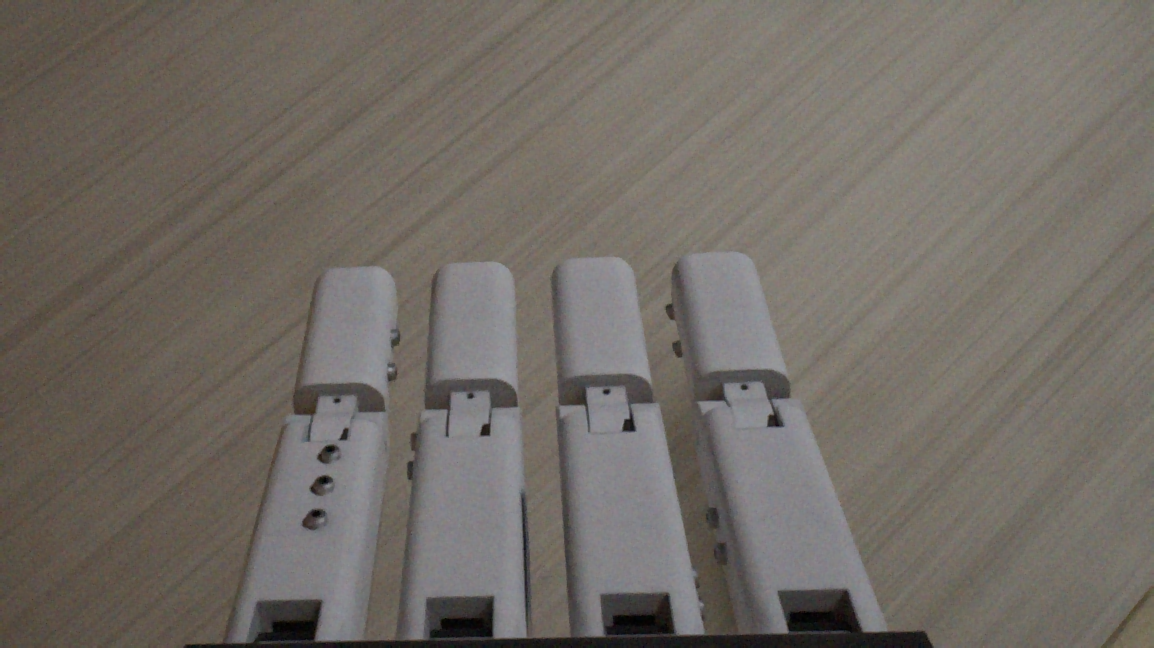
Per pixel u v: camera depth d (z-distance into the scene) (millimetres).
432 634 144
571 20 615
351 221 574
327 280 210
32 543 520
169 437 539
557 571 555
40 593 517
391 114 588
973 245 625
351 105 586
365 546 159
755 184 612
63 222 551
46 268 546
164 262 555
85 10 574
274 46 586
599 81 610
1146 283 638
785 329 598
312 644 124
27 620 513
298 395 190
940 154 634
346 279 210
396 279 571
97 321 544
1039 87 652
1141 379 625
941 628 579
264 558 154
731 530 155
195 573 529
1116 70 663
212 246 560
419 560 152
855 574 145
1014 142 642
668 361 585
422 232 578
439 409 190
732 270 203
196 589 527
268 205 569
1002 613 586
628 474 164
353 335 197
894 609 577
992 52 652
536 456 564
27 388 533
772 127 621
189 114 572
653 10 624
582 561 150
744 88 623
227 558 532
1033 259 630
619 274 205
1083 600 594
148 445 537
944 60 646
